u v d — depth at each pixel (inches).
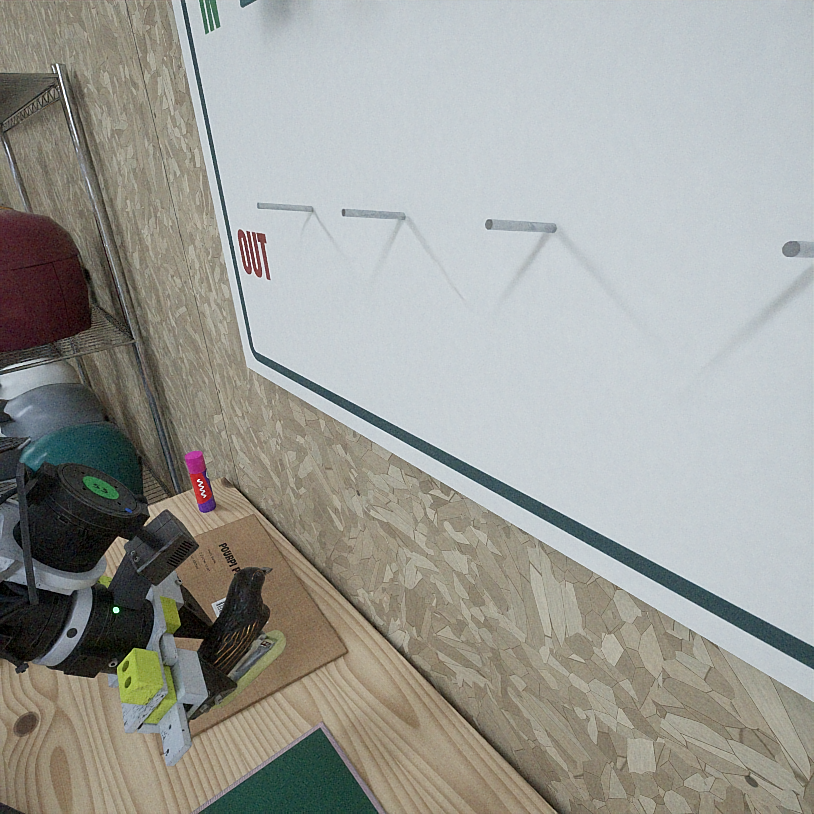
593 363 11.56
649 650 13.83
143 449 69.44
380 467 21.89
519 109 11.04
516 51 10.69
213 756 21.35
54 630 14.98
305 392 23.48
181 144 27.62
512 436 14.22
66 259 46.78
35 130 58.50
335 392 21.28
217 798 19.83
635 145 9.48
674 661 13.31
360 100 14.75
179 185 29.68
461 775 20.09
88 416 64.77
